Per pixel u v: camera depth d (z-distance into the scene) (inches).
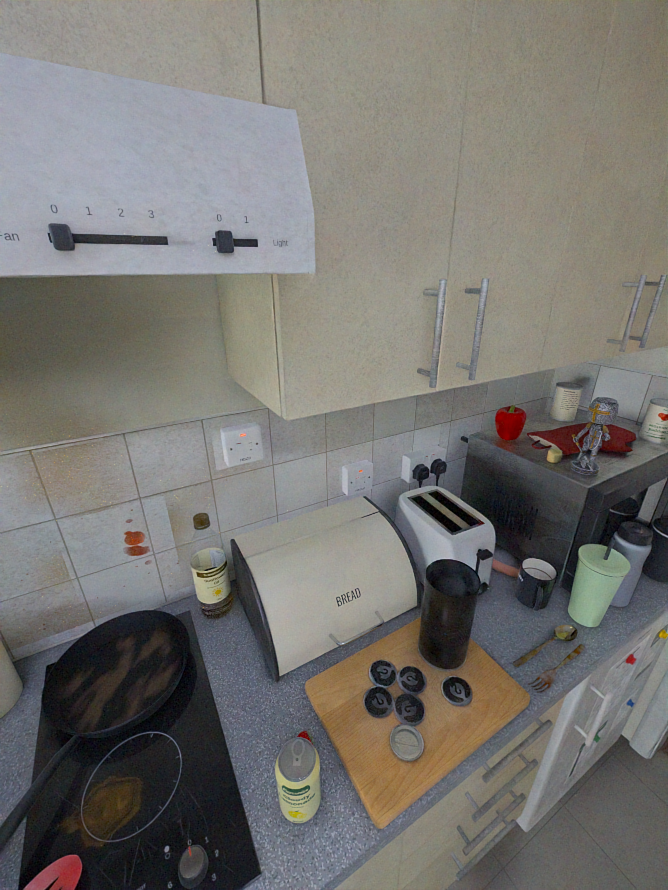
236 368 29.93
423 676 29.77
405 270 23.17
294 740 22.83
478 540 35.27
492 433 45.21
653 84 28.01
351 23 17.23
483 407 51.40
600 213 30.13
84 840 21.93
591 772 54.85
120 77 10.71
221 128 11.99
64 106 10.13
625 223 32.14
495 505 43.80
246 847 21.63
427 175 21.69
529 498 39.66
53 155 10.03
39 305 25.24
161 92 11.19
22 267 10.25
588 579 33.22
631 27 25.16
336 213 19.90
